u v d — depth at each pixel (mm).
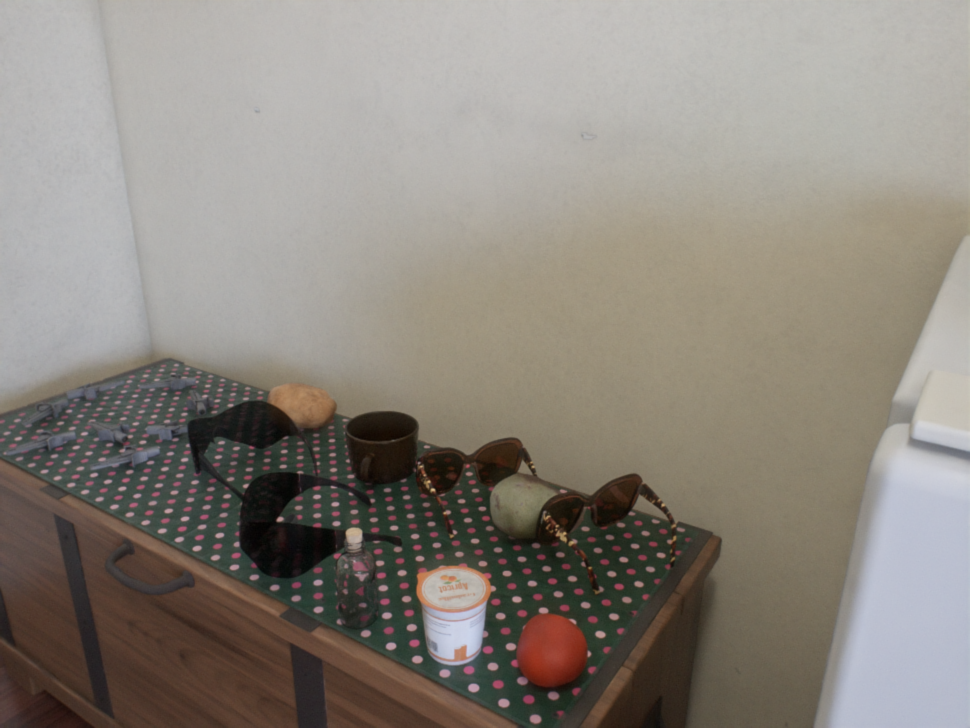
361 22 1057
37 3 1270
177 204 1394
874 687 356
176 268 1452
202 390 1321
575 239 977
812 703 989
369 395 1268
